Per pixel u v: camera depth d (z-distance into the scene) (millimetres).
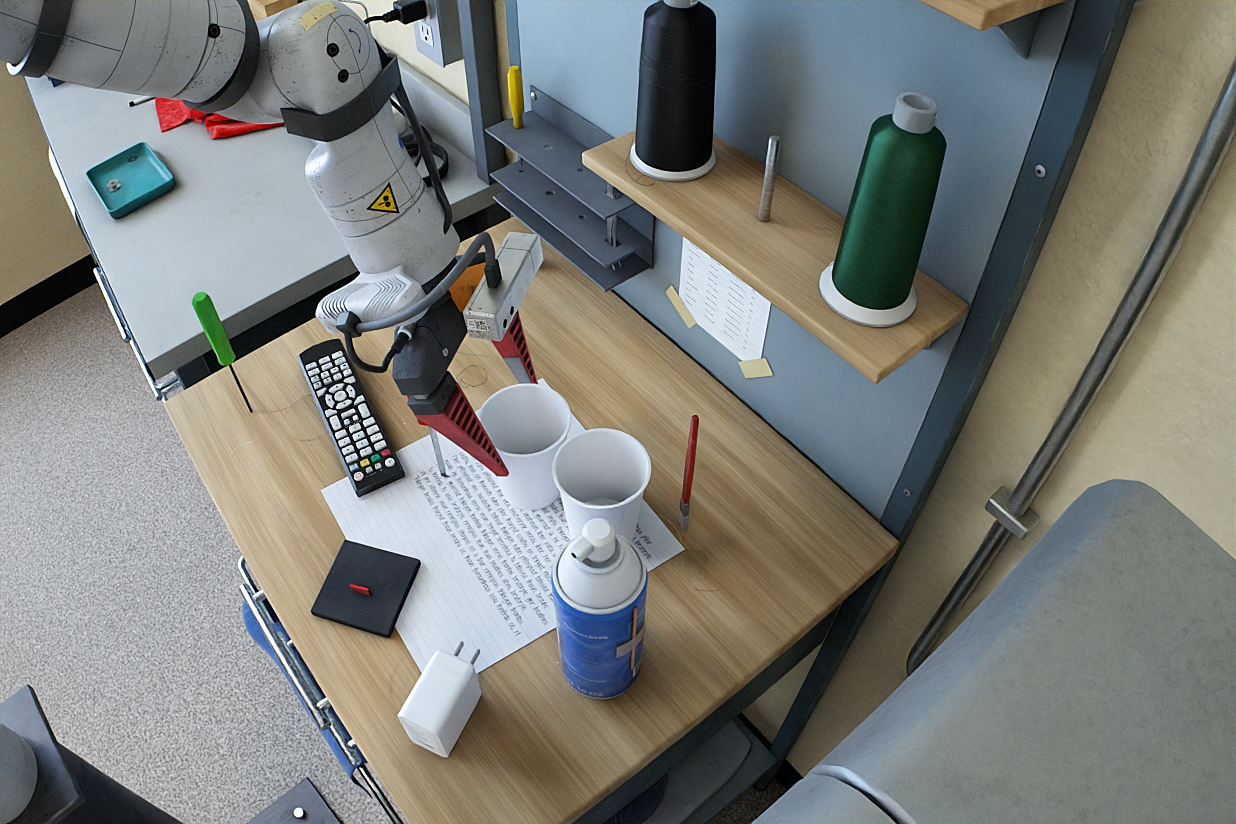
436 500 789
